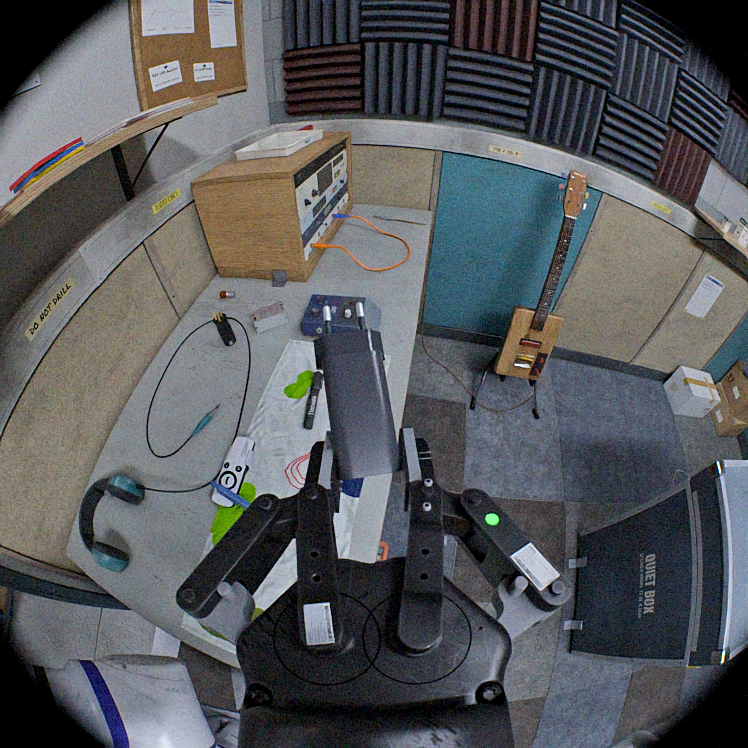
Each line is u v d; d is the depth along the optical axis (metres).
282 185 0.621
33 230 0.281
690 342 1.289
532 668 0.755
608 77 0.523
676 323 1.237
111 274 0.504
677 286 1.075
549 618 0.884
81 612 0.711
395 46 0.656
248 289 0.838
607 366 1.639
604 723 0.456
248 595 0.085
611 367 1.636
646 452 1.305
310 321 0.687
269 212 0.684
